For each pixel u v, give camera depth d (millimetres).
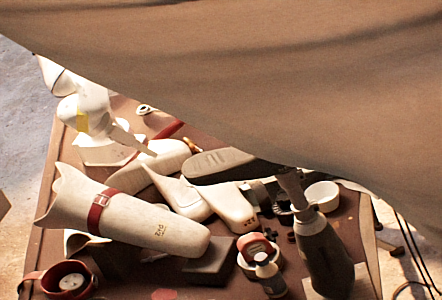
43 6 1524
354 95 1297
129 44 1423
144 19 1481
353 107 1277
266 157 1168
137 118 3303
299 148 1190
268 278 2548
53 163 3242
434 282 3634
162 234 2646
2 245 4416
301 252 2430
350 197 2785
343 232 2698
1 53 5580
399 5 1509
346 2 1523
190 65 1369
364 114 1273
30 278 2809
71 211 2668
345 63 1381
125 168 2980
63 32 1435
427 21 1458
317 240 2383
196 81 1332
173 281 2736
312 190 2791
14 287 4203
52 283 2799
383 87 1316
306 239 2386
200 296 2670
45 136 4909
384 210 3955
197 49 1428
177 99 1272
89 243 2727
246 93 1303
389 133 1256
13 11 1476
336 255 2419
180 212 2840
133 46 1420
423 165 1225
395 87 1313
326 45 1428
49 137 4894
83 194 2673
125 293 2751
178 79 1332
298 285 2606
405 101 1294
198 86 1318
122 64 1355
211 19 1493
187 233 2645
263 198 2779
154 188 3031
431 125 1270
